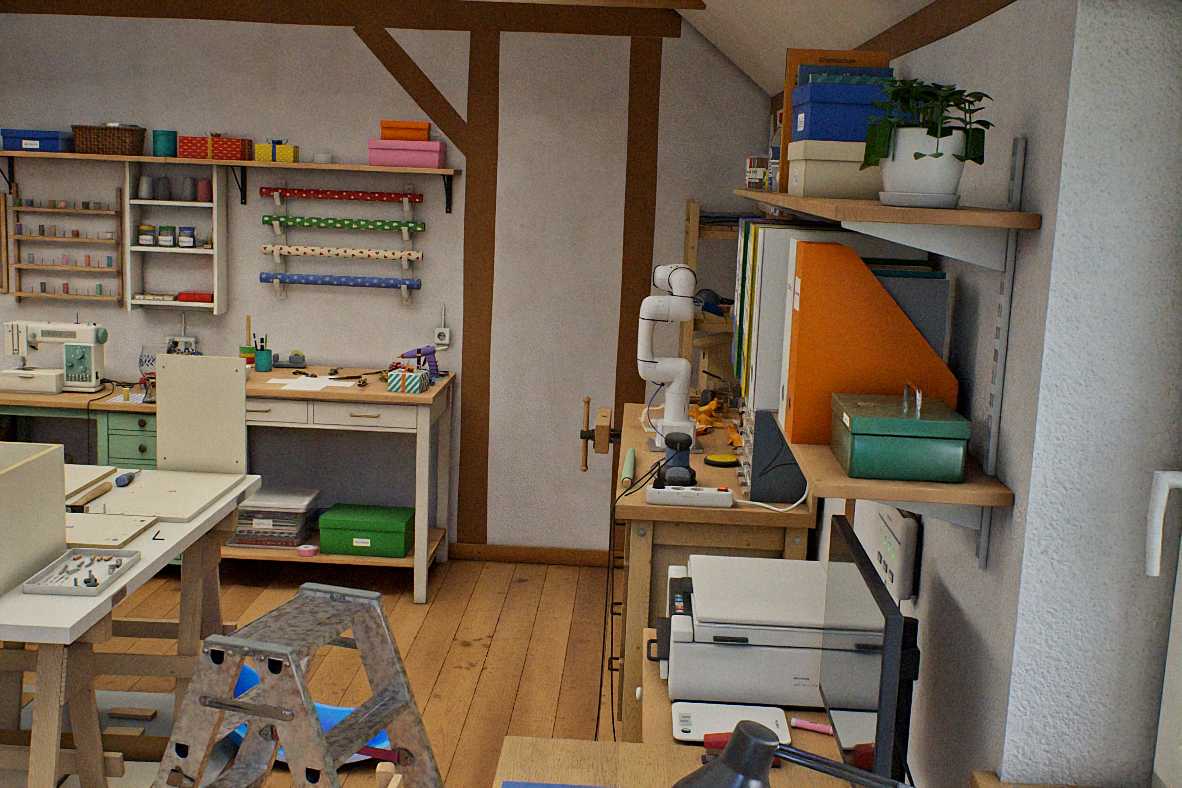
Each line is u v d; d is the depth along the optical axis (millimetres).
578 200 5765
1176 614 1694
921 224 1862
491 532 6028
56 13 5722
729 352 5568
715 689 2655
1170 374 1709
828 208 1815
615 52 5656
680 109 5684
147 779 3755
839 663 2155
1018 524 1785
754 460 3669
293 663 2728
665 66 5657
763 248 2374
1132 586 1757
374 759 3991
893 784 1422
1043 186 1744
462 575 5812
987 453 1913
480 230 5802
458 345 5892
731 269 5788
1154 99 1654
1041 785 1798
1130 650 1772
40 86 5778
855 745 1975
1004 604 1833
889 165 1820
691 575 2915
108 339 5952
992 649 1882
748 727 1406
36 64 5763
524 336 5873
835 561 2247
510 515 6011
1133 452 1728
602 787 2130
